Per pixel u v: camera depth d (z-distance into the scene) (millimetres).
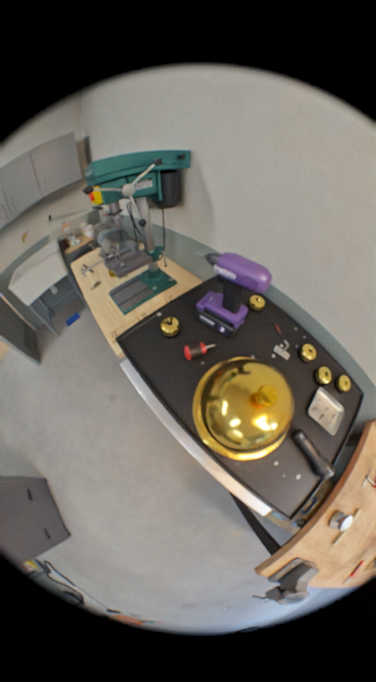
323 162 114
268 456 301
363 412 401
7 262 711
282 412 268
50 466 842
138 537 658
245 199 334
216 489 941
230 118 114
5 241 549
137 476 957
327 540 155
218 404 288
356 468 284
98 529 625
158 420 1187
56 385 1236
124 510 787
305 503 223
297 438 297
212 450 309
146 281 714
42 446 919
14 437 858
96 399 1222
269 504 235
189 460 1051
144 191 340
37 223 746
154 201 432
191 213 511
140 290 685
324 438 311
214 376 339
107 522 690
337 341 397
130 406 1223
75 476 861
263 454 302
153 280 701
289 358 418
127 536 646
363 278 236
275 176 223
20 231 638
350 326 336
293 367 406
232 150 216
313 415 340
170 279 713
